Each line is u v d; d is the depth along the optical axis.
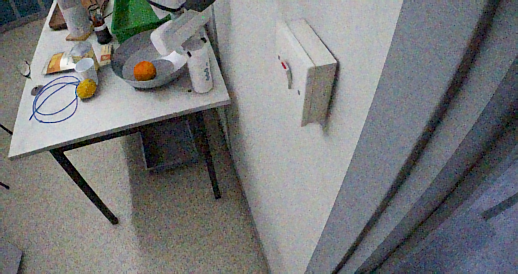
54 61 1.119
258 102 0.727
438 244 1.437
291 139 0.541
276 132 0.631
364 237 0.324
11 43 2.657
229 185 1.685
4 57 2.516
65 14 1.161
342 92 0.317
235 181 1.700
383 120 0.224
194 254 1.454
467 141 0.167
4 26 2.783
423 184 0.208
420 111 0.181
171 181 1.702
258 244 1.484
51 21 1.340
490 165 0.194
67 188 1.669
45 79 1.109
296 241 0.695
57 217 1.555
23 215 1.551
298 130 0.491
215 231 1.527
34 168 1.751
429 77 0.166
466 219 1.507
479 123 0.154
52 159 1.793
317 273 0.509
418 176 0.212
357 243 0.340
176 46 0.857
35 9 2.791
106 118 0.974
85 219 1.555
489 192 1.597
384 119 0.223
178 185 1.687
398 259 0.349
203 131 1.221
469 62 0.143
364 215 0.291
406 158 0.207
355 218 0.313
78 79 1.092
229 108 1.310
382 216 0.277
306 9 0.346
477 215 1.516
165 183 1.695
